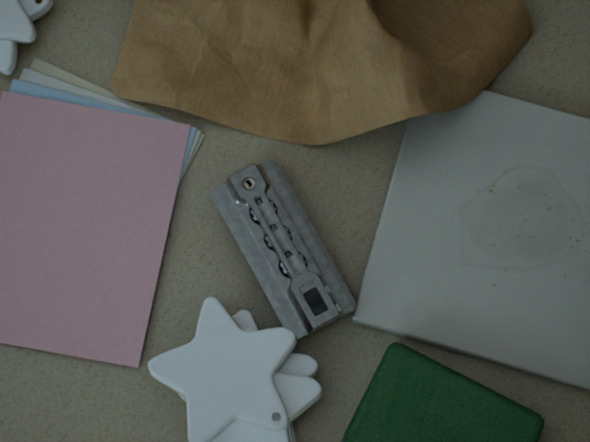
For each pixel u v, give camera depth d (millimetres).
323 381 743
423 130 777
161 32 796
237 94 788
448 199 765
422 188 767
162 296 755
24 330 745
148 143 776
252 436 718
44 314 748
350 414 739
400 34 787
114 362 741
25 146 775
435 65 754
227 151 780
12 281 753
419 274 753
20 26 781
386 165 779
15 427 734
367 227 768
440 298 749
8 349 746
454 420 712
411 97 728
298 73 793
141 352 743
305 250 749
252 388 719
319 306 734
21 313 748
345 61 742
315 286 738
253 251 750
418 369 720
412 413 713
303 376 727
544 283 753
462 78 763
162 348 747
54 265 755
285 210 756
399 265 754
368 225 769
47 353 745
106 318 747
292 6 785
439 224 761
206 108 781
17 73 791
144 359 745
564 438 737
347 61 741
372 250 757
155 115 783
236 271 760
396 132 785
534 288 752
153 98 782
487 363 748
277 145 781
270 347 726
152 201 767
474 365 747
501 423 712
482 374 746
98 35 799
